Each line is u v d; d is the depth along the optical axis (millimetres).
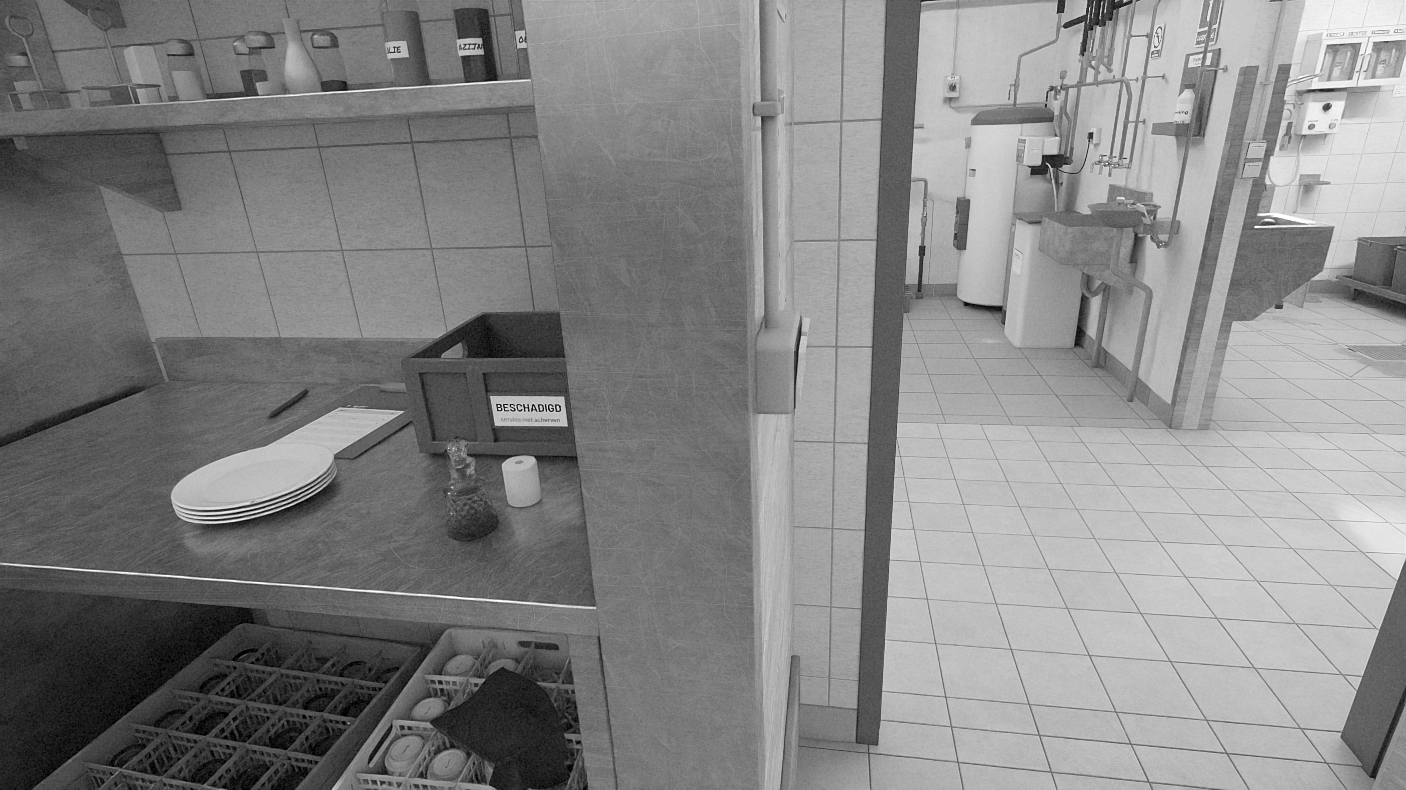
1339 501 2583
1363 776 1542
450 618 821
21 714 1365
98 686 1509
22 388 1356
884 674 1889
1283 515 2514
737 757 758
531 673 1575
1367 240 4885
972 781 1575
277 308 1527
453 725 1332
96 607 1501
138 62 1214
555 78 537
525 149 1311
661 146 541
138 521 1010
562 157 557
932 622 2073
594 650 817
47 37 1388
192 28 1335
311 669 1678
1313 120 4817
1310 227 2915
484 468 1118
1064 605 2116
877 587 1517
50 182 1398
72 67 1405
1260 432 3143
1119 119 3874
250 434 1296
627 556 686
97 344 1493
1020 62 4787
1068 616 2069
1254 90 2703
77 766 1361
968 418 3435
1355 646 1904
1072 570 2276
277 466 1095
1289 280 2999
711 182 545
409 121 1329
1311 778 1543
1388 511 2506
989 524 2548
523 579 835
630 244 573
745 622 691
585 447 650
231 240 1485
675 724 755
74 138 1263
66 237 1429
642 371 612
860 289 1299
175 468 1173
